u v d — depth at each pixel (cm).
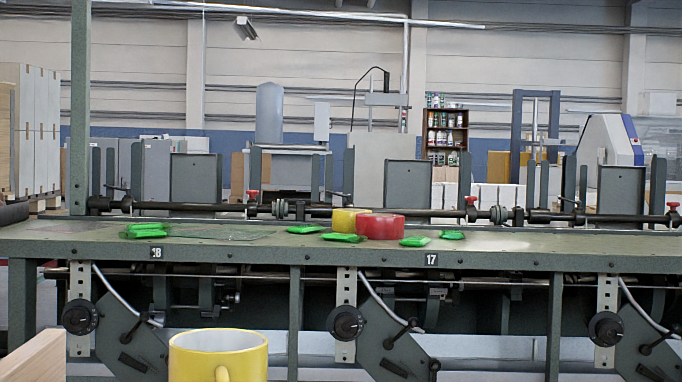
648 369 200.1
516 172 1241.3
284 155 929.9
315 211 232.9
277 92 954.8
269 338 240.3
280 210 231.8
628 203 243.9
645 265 190.6
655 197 247.3
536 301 287.8
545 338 243.1
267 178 1338.1
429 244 198.3
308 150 953.5
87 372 198.2
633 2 1695.1
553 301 196.1
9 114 443.1
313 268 255.9
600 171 241.0
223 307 233.4
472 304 287.2
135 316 196.7
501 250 191.1
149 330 197.1
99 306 196.3
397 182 241.5
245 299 284.7
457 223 248.3
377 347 199.0
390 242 199.9
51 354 63.3
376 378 199.4
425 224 238.8
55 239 186.8
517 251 190.1
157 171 872.0
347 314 192.0
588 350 243.1
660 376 200.4
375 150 1279.9
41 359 61.0
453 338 242.1
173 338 63.5
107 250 186.6
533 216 234.8
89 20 229.1
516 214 235.0
